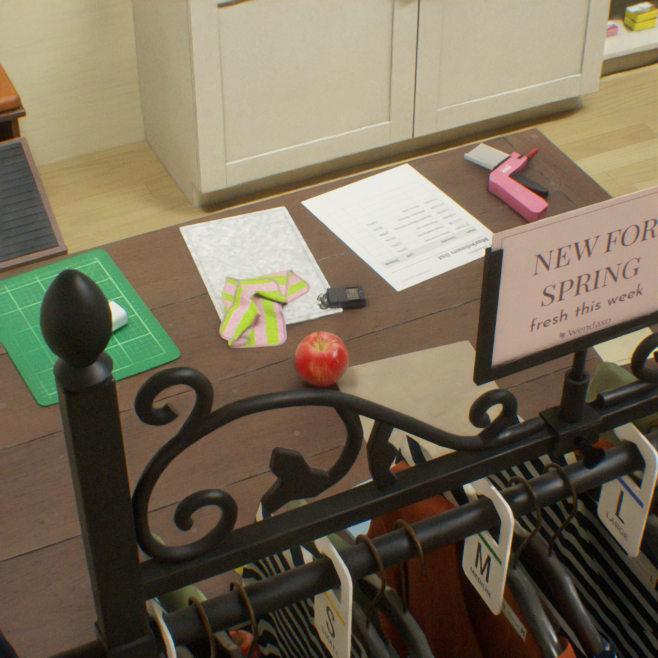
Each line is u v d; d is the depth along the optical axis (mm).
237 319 2011
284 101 3480
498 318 950
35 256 3213
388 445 974
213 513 1751
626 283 992
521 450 1039
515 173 2318
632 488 1150
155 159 3820
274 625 1373
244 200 3668
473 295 2091
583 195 2298
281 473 940
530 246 921
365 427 1871
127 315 2047
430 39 3559
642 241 972
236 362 1972
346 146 3650
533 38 3726
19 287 2098
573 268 955
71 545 1707
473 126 3905
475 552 1137
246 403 886
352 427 943
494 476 1463
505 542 1076
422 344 2004
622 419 1077
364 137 3659
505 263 920
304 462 944
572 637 1187
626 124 3979
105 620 937
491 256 905
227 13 3249
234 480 1795
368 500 995
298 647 1298
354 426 942
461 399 1914
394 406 1902
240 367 1964
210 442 1848
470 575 1160
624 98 4093
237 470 1809
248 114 3455
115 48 3683
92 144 3834
